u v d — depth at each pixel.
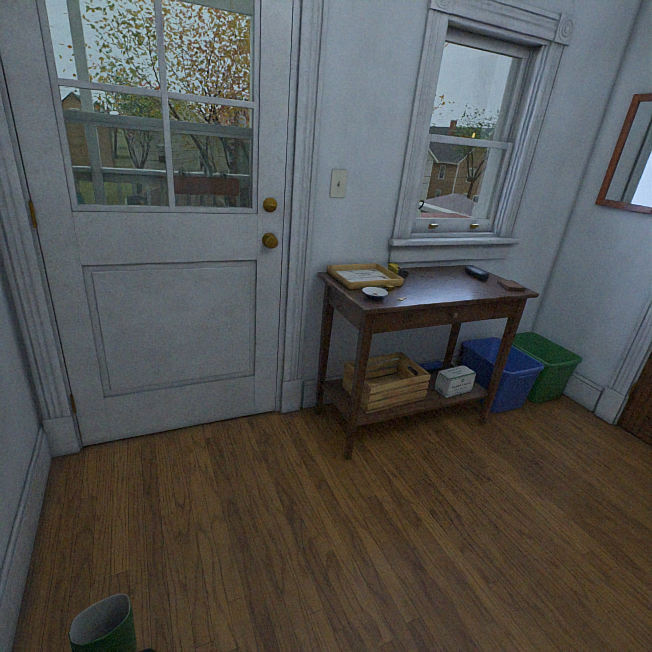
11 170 1.329
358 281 1.749
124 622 0.903
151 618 1.250
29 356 1.588
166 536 1.501
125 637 0.922
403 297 1.720
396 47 1.678
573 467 2.036
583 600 1.422
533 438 2.218
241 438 2.013
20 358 1.566
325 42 1.563
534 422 2.353
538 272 2.631
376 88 1.715
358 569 1.452
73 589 1.306
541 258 2.586
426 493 1.798
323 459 1.932
